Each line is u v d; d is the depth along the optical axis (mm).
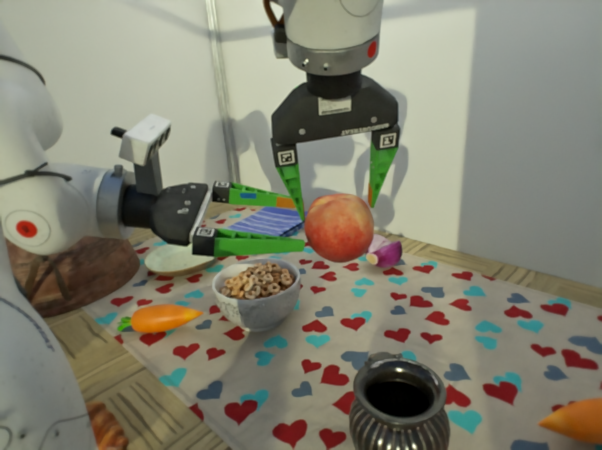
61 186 393
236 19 1081
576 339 572
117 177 444
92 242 760
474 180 775
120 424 486
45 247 395
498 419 457
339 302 694
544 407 468
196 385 535
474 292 696
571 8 602
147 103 1058
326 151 1007
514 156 714
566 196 679
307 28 305
